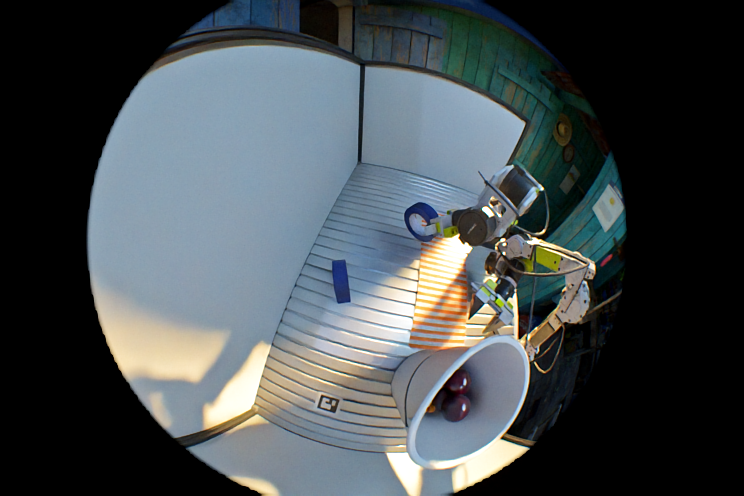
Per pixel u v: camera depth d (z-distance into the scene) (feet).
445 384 0.765
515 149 1.391
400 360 1.114
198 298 0.434
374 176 2.616
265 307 1.034
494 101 1.020
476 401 0.491
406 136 2.187
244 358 0.739
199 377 0.292
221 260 0.586
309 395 0.886
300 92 0.707
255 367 0.858
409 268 1.694
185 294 0.359
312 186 1.411
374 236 1.884
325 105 1.071
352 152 2.339
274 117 0.634
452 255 1.739
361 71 1.358
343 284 1.166
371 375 1.038
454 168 2.339
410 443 0.219
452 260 1.700
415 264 1.679
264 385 0.871
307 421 0.698
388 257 1.727
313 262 1.673
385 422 0.720
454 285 1.518
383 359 1.127
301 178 1.180
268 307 1.076
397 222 2.019
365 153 2.698
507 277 0.909
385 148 2.500
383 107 1.862
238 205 0.639
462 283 1.526
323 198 1.755
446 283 1.536
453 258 1.715
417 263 1.686
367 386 0.973
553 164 1.823
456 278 1.565
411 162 2.577
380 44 1.374
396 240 1.858
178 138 0.196
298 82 0.630
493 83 1.449
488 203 0.656
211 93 0.214
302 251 1.551
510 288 0.850
